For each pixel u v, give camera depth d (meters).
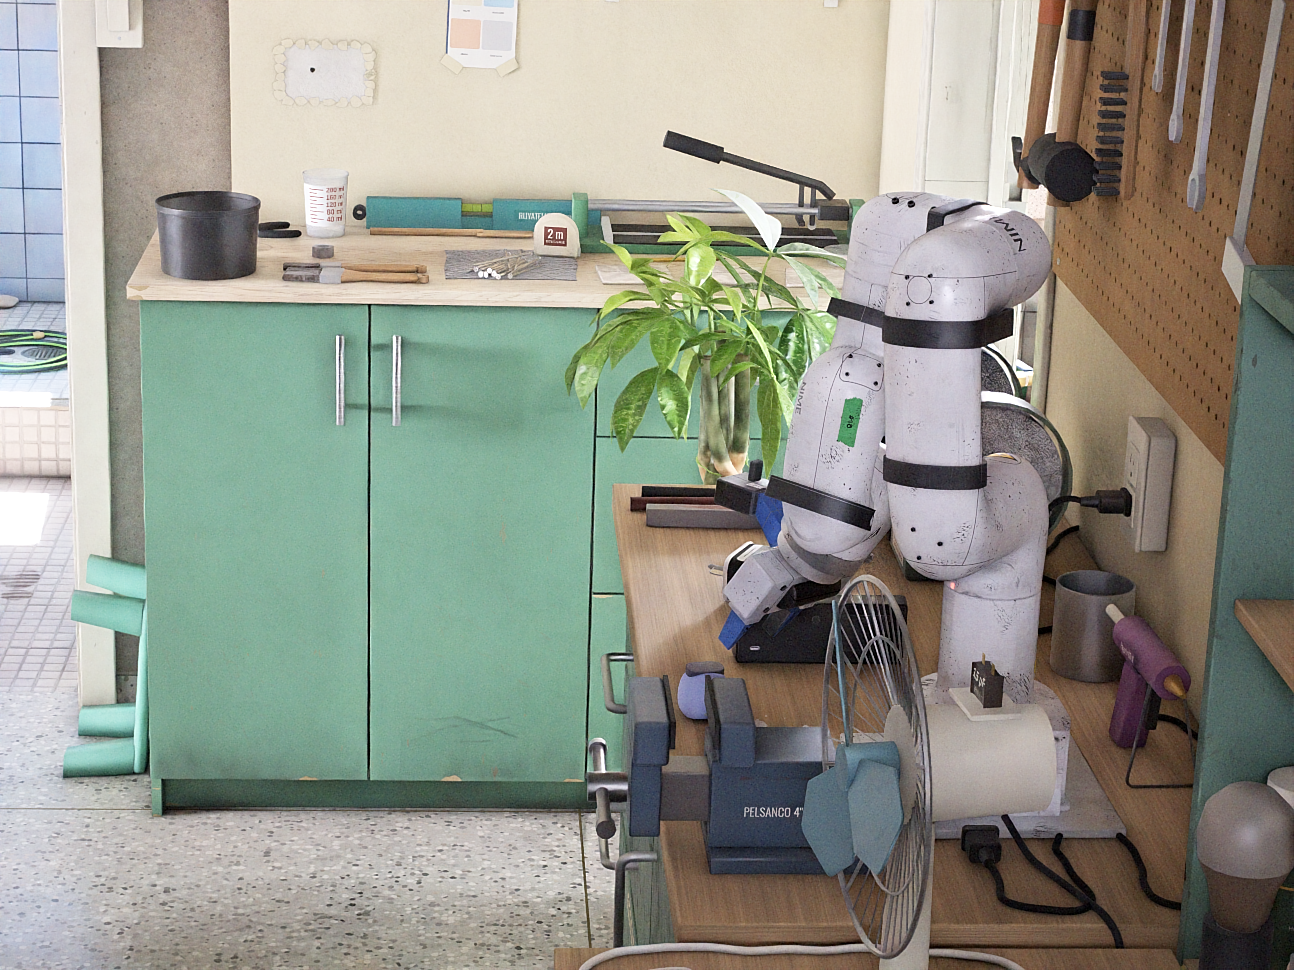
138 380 4.638
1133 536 2.638
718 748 2.136
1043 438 2.733
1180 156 2.515
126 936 3.952
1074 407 3.045
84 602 4.392
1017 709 1.831
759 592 2.329
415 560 4.223
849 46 4.463
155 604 4.221
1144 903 2.138
